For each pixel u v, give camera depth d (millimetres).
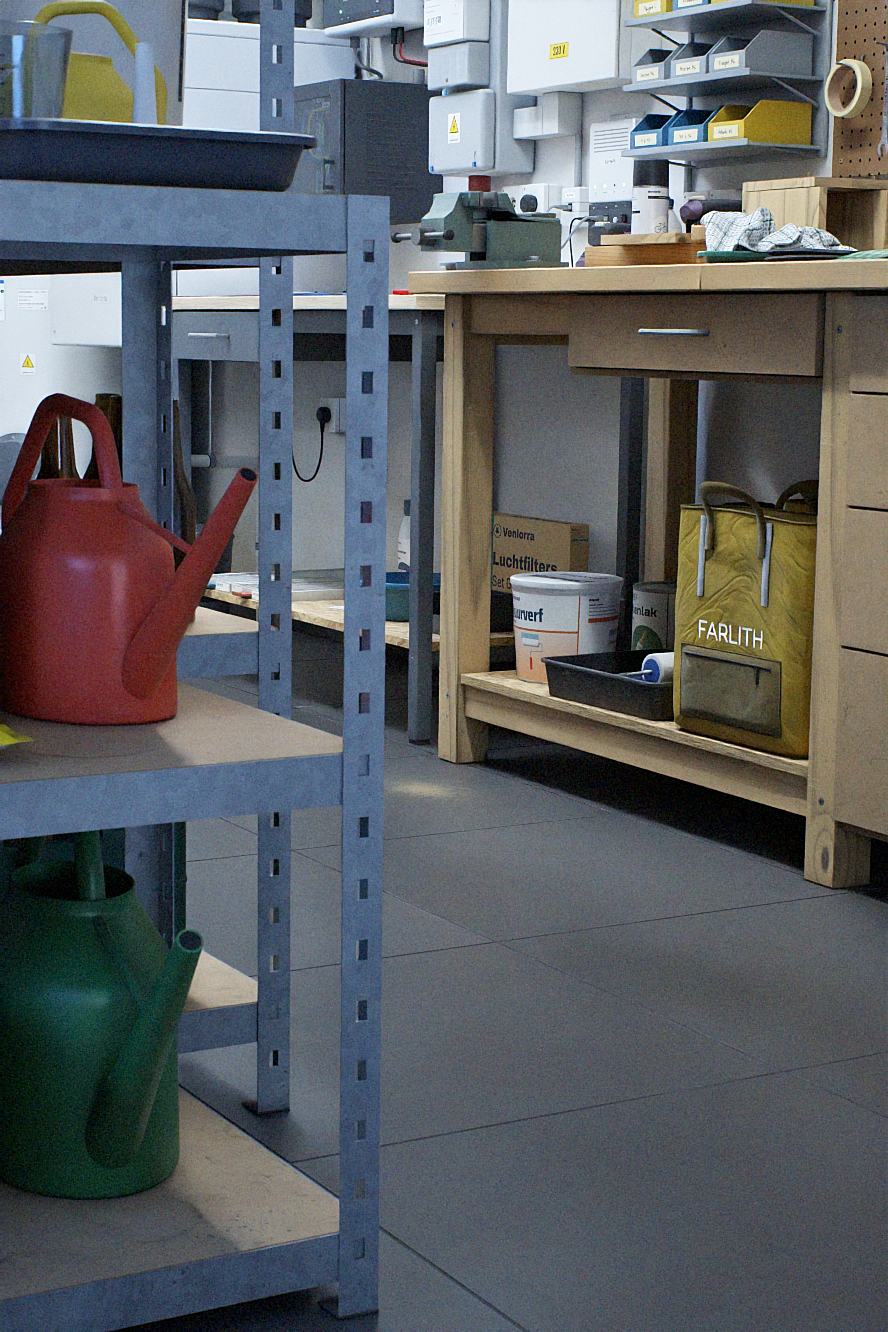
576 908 3244
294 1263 1864
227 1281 1835
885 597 3219
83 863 1959
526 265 3991
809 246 3532
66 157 1675
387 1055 2580
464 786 4094
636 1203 2153
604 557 4847
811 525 3406
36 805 1701
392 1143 2303
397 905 3248
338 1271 1886
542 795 4025
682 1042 2641
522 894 3320
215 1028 2341
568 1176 2219
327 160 5196
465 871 3456
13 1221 1894
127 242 1678
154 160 1711
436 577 4955
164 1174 1980
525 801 3972
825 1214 2132
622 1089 2475
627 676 4022
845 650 3300
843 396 3285
